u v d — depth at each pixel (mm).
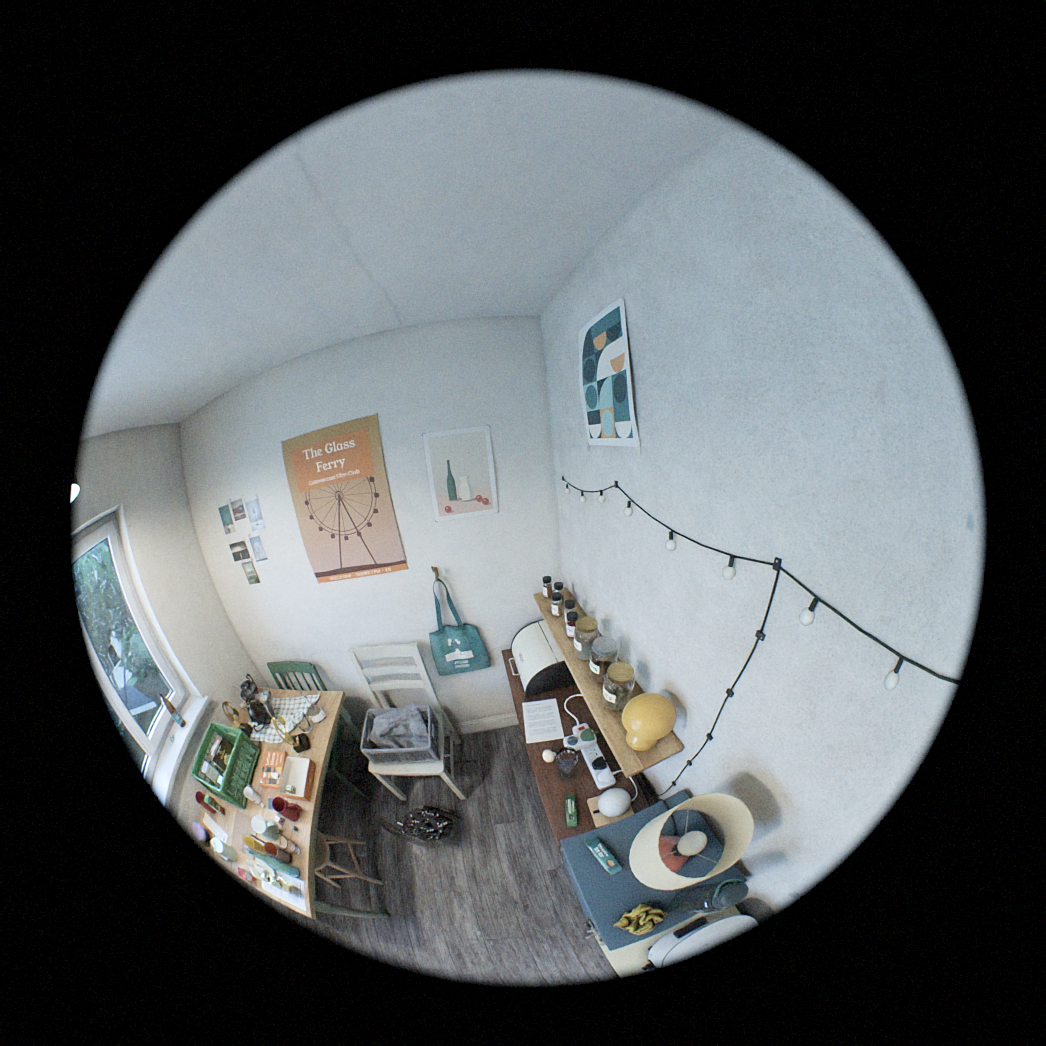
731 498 374
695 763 451
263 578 1043
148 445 395
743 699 348
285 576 1077
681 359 402
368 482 1073
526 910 422
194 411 663
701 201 172
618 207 327
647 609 671
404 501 1140
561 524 1283
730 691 378
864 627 148
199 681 592
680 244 274
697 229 223
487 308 905
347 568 1148
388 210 268
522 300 865
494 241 476
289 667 1140
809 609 229
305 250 274
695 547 476
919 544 75
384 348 927
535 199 318
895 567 111
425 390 1028
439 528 1210
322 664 1255
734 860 115
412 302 736
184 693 478
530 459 1216
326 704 1045
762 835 168
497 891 546
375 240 356
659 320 416
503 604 1395
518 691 1158
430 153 137
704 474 425
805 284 126
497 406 1117
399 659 1355
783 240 109
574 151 162
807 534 244
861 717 110
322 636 1211
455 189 258
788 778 192
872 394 109
